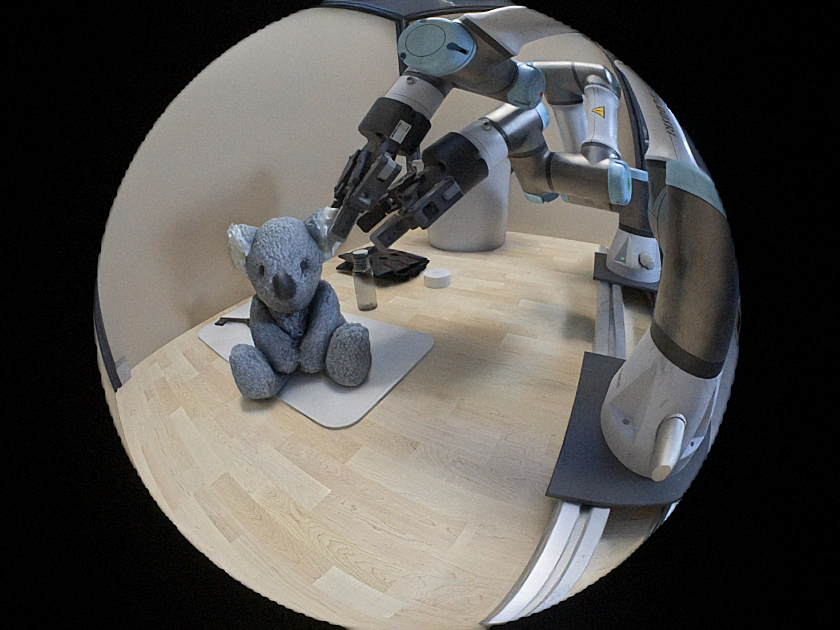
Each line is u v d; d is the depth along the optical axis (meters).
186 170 0.417
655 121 0.156
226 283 0.577
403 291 0.590
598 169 0.304
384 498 0.217
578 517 0.147
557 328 0.430
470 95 0.836
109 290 0.298
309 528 0.186
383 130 0.288
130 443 0.203
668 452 0.109
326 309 0.366
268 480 0.226
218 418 0.295
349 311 0.530
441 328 0.457
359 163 0.308
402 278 0.643
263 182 0.598
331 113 0.700
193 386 0.347
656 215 0.190
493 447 0.257
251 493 0.209
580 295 0.525
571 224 0.869
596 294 0.524
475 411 0.302
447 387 0.340
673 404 0.133
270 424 0.294
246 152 0.533
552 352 0.379
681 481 0.114
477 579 0.141
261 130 0.544
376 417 0.304
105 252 0.259
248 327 0.492
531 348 0.392
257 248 0.298
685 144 0.136
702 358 0.114
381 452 0.263
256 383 0.303
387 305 0.540
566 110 0.392
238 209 0.562
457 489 0.221
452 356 0.392
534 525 0.177
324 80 0.633
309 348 0.343
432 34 0.153
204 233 0.503
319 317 0.362
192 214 0.465
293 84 0.559
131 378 0.344
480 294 0.555
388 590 0.137
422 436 0.278
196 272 0.506
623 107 0.575
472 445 0.263
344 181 0.345
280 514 0.194
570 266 0.667
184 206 0.442
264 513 0.192
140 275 0.381
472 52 0.163
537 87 0.243
